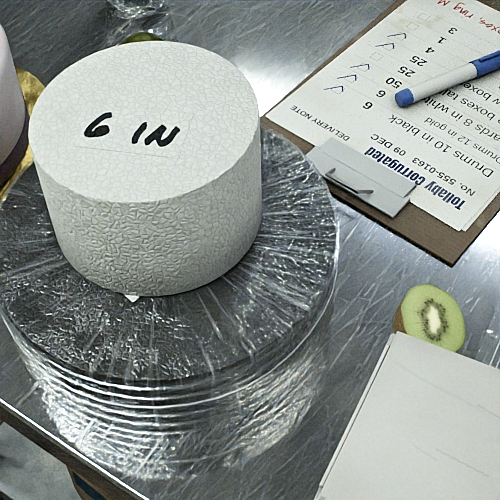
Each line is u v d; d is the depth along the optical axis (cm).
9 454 131.6
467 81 86.4
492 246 74.6
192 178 56.4
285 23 93.1
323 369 68.1
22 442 132.8
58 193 57.7
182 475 63.1
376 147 81.3
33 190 69.7
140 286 62.2
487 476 57.0
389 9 93.7
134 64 63.2
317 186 69.0
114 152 58.0
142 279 61.6
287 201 68.2
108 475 63.3
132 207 55.8
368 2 95.0
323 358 68.6
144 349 60.6
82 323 62.0
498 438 58.6
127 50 64.2
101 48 91.7
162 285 62.2
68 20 94.7
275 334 61.0
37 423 65.9
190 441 64.7
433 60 88.4
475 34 90.8
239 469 63.3
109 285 63.1
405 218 76.4
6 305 63.1
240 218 61.6
